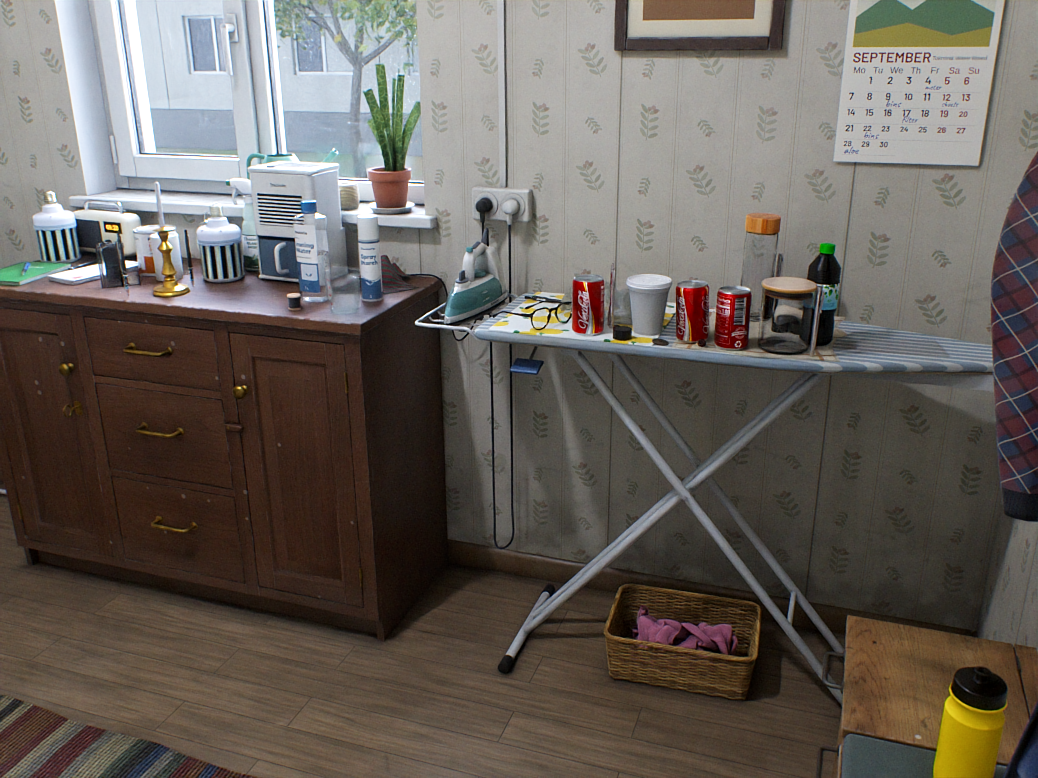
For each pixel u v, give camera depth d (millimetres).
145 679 2285
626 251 2306
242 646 2406
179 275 2474
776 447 2344
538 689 2239
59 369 2414
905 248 2091
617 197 2269
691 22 2075
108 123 2835
